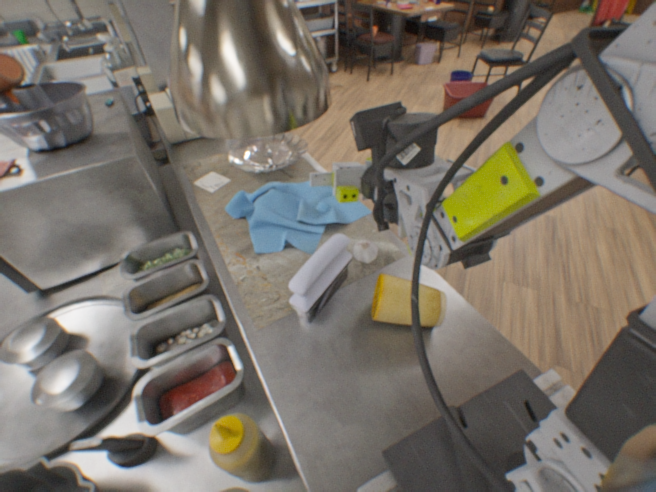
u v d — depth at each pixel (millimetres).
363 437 410
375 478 347
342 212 731
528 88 151
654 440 89
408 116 342
